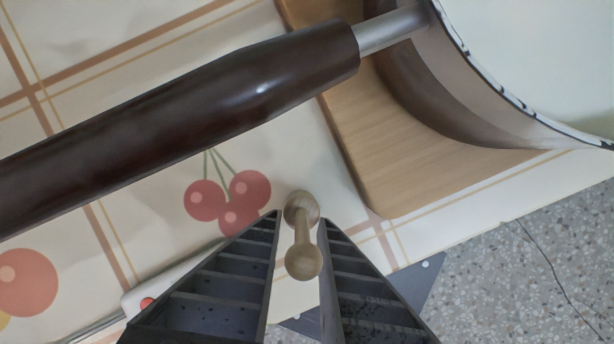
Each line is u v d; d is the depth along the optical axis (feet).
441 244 0.697
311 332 3.198
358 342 0.358
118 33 0.670
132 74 0.675
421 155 0.627
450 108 0.464
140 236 0.695
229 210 0.692
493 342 3.252
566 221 3.185
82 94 0.677
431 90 0.462
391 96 0.621
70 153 0.267
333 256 0.480
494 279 3.216
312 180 0.689
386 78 0.580
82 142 0.268
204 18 0.669
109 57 0.673
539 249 3.198
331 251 0.527
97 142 0.269
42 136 0.682
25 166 0.264
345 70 0.318
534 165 0.688
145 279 0.700
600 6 0.423
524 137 0.423
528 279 3.217
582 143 0.371
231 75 0.279
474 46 0.425
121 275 0.699
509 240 3.194
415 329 0.360
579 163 0.688
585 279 3.218
